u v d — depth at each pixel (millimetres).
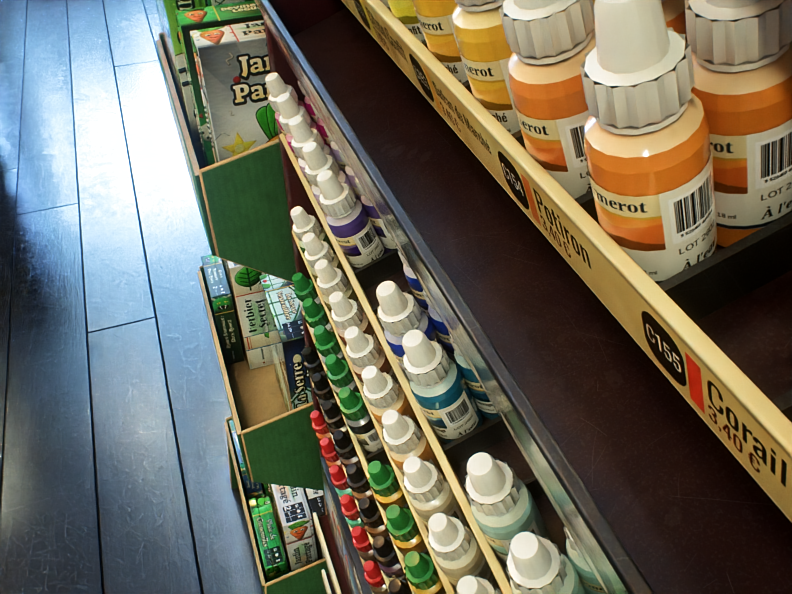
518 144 203
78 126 2528
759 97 150
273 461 905
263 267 723
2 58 2968
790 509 139
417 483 396
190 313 1802
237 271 936
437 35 240
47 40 3099
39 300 1848
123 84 2770
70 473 1454
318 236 588
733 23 142
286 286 901
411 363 339
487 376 231
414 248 256
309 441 905
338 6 544
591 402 270
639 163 150
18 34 3154
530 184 197
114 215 2124
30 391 1619
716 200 173
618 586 174
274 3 527
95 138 2464
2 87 2768
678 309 152
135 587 1275
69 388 1624
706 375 145
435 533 366
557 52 171
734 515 228
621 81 141
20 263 1961
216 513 1382
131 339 1736
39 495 1417
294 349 840
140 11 3336
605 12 135
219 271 1015
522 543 256
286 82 566
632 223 162
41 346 1724
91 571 1298
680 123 148
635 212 159
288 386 879
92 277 1913
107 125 2530
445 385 346
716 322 173
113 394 1608
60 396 1607
